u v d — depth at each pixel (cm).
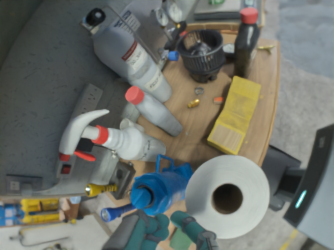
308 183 12.1
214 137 27.7
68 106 29.0
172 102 43.6
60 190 36.3
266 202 8.2
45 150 28.2
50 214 247.3
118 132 25.7
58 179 34.5
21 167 23.3
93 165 44.4
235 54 21.0
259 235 60.3
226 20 28.6
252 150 25.6
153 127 46.5
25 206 214.4
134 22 28.6
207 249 6.0
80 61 25.5
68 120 30.7
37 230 94.9
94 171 45.9
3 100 15.0
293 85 57.5
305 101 49.9
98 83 32.7
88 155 23.8
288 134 62.2
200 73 31.1
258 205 8.7
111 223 165.3
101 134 21.9
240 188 10.5
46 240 90.9
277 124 70.4
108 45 20.9
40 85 20.9
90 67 28.4
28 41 13.4
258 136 24.9
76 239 118.9
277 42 19.1
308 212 9.3
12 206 210.4
